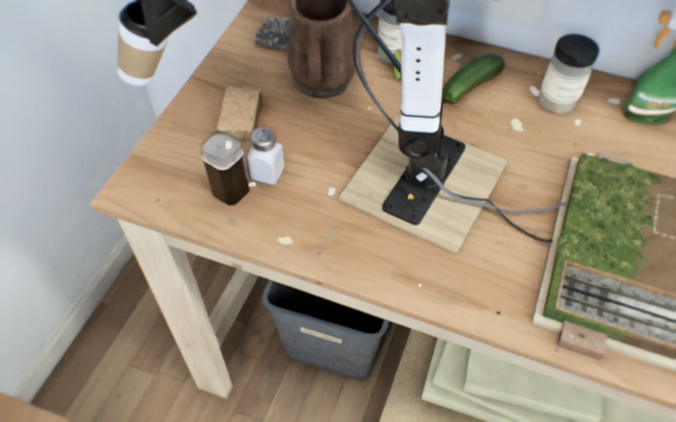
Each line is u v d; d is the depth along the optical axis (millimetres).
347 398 1811
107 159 1803
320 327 1588
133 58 864
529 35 1292
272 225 1059
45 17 1427
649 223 1029
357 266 1017
